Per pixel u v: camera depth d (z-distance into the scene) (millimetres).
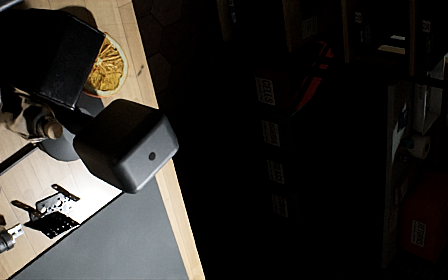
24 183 517
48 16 380
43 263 557
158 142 452
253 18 1994
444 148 1965
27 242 537
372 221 4166
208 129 2199
